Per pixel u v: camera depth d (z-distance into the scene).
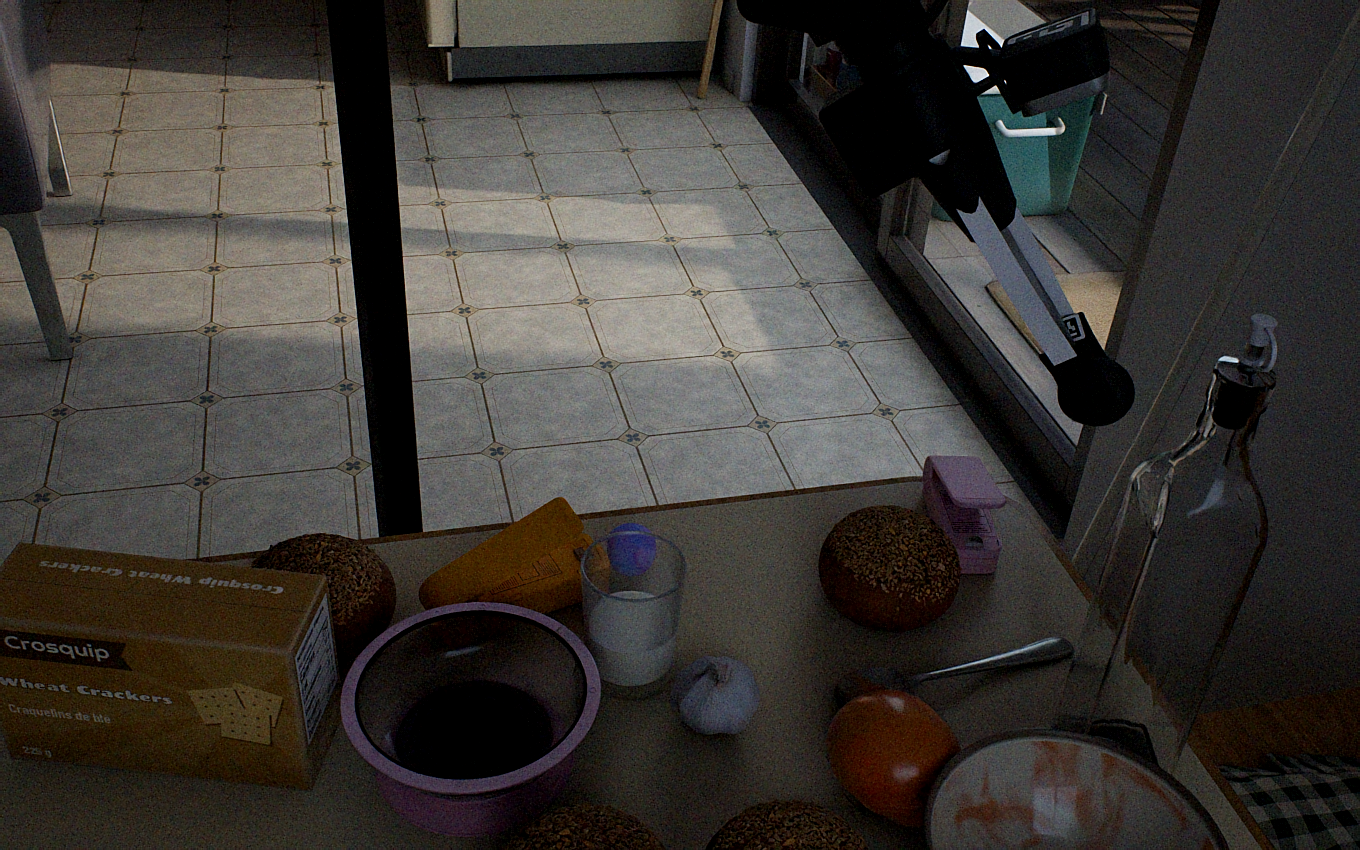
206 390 2.311
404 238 2.799
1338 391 1.474
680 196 3.049
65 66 3.412
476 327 2.536
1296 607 1.577
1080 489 2.030
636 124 3.361
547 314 2.592
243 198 2.895
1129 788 0.731
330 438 2.225
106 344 2.405
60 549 0.733
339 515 2.068
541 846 0.660
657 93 3.535
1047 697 0.844
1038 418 2.249
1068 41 0.626
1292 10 1.486
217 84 3.385
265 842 0.718
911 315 2.675
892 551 0.858
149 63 3.465
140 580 0.718
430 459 2.198
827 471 2.245
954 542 0.927
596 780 0.767
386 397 1.306
